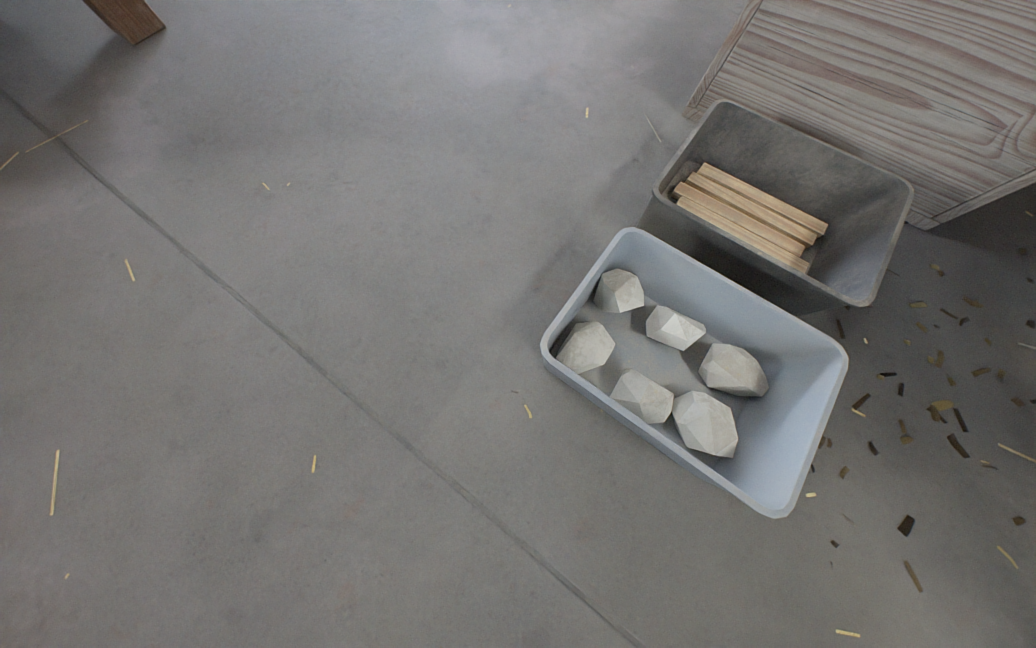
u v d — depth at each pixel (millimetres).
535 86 608
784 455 318
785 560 356
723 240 393
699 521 368
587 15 680
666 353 430
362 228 502
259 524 368
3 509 373
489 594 346
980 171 415
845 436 399
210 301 461
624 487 380
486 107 590
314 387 420
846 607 341
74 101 597
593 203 517
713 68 500
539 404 412
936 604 342
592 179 534
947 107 391
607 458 391
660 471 386
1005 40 334
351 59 634
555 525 367
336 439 399
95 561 356
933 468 386
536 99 596
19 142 563
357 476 385
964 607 341
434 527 367
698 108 556
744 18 437
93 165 545
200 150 556
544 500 376
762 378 383
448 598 345
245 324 449
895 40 376
